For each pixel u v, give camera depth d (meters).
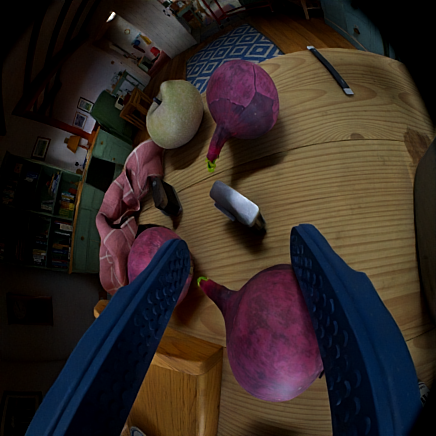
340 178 0.081
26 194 0.861
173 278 0.061
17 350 0.597
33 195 0.862
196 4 1.651
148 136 1.940
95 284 1.732
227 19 1.132
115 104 1.576
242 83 0.077
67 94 1.936
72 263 1.183
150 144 0.201
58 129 1.111
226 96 0.088
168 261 0.059
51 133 1.028
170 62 2.142
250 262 0.132
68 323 1.324
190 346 0.136
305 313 0.050
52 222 1.224
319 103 0.085
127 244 0.234
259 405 0.106
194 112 0.149
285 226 0.114
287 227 0.113
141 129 2.086
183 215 0.189
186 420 0.148
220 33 1.254
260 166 0.130
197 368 0.108
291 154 0.111
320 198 0.094
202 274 0.163
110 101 1.626
